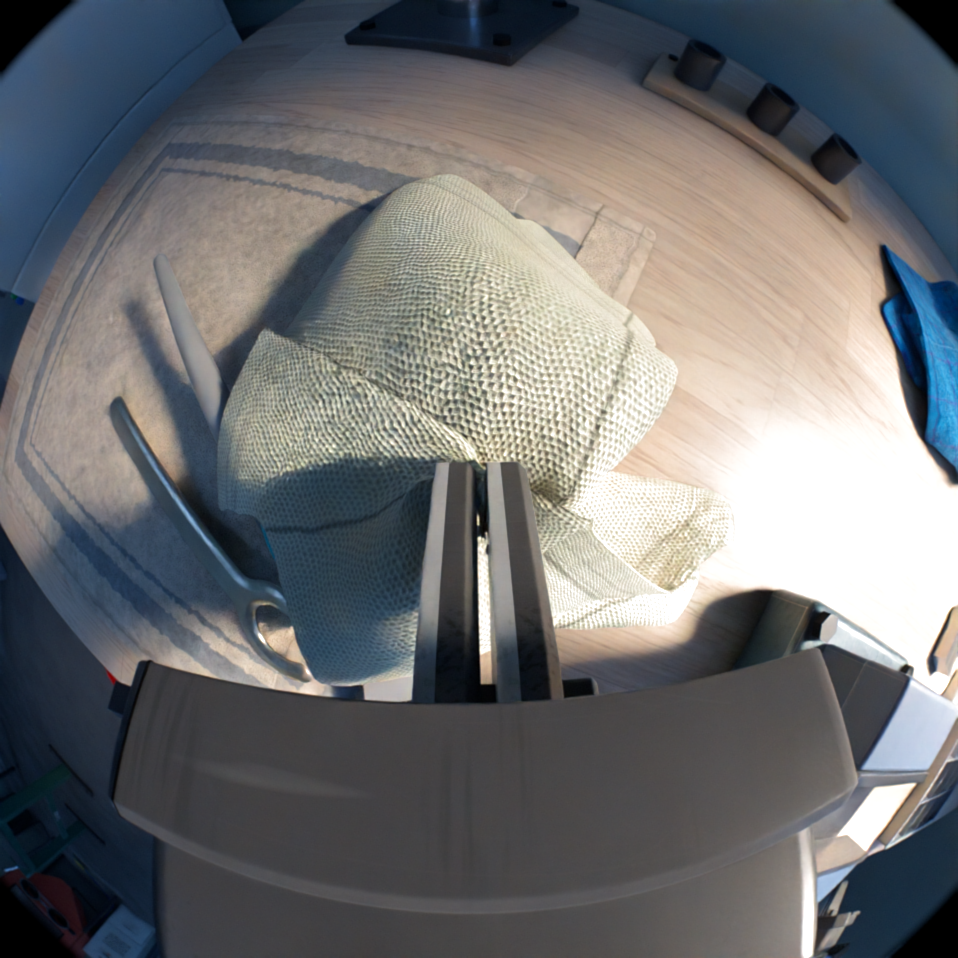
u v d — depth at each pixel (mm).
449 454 107
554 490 113
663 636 181
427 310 106
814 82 155
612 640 181
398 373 108
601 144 186
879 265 188
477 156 182
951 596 184
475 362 102
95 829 993
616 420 104
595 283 180
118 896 955
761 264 185
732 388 183
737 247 185
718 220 185
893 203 191
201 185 181
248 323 179
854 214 188
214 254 180
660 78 177
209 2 137
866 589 183
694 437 183
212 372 144
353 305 121
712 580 182
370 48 187
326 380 116
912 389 186
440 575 69
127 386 178
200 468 178
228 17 187
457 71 186
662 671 180
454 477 93
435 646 58
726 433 183
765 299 185
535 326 102
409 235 132
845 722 98
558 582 143
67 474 177
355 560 111
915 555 184
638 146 186
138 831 1008
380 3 189
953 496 185
